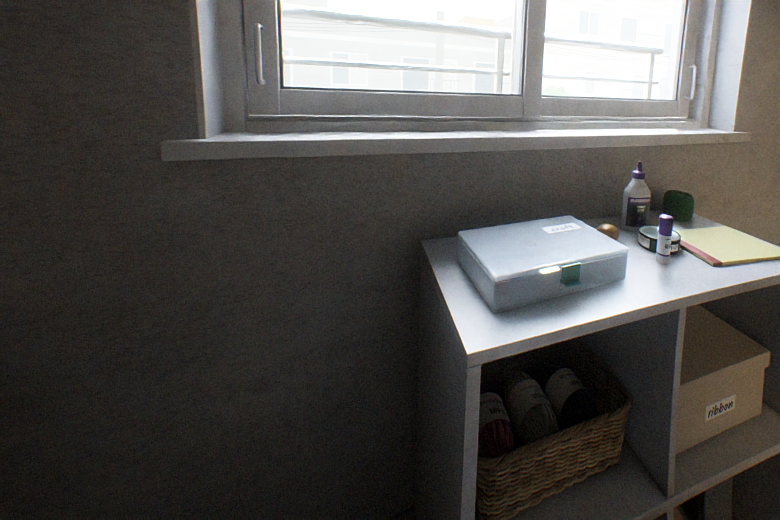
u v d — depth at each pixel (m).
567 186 0.887
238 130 0.682
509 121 0.910
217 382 0.647
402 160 0.721
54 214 0.541
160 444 0.630
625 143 0.911
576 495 0.611
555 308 0.528
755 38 1.087
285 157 0.621
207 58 0.599
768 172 1.199
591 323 0.502
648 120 1.113
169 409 0.627
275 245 0.652
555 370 0.759
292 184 0.649
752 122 1.134
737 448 0.710
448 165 0.760
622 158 0.945
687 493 0.635
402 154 0.720
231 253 0.627
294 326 0.683
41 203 0.535
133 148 0.561
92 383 0.586
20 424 0.565
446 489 0.527
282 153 0.616
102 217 0.559
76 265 0.558
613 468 0.654
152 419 0.621
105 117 0.545
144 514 0.638
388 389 0.773
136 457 0.621
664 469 0.621
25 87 0.515
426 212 0.755
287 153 0.619
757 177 1.181
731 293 0.618
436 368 0.599
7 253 0.532
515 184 0.829
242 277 0.638
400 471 0.810
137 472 0.625
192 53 0.571
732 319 0.871
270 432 0.693
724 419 0.736
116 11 0.535
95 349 0.580
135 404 0.609
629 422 0.693
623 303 0.547
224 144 0.582
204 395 0.643
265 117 0.716
